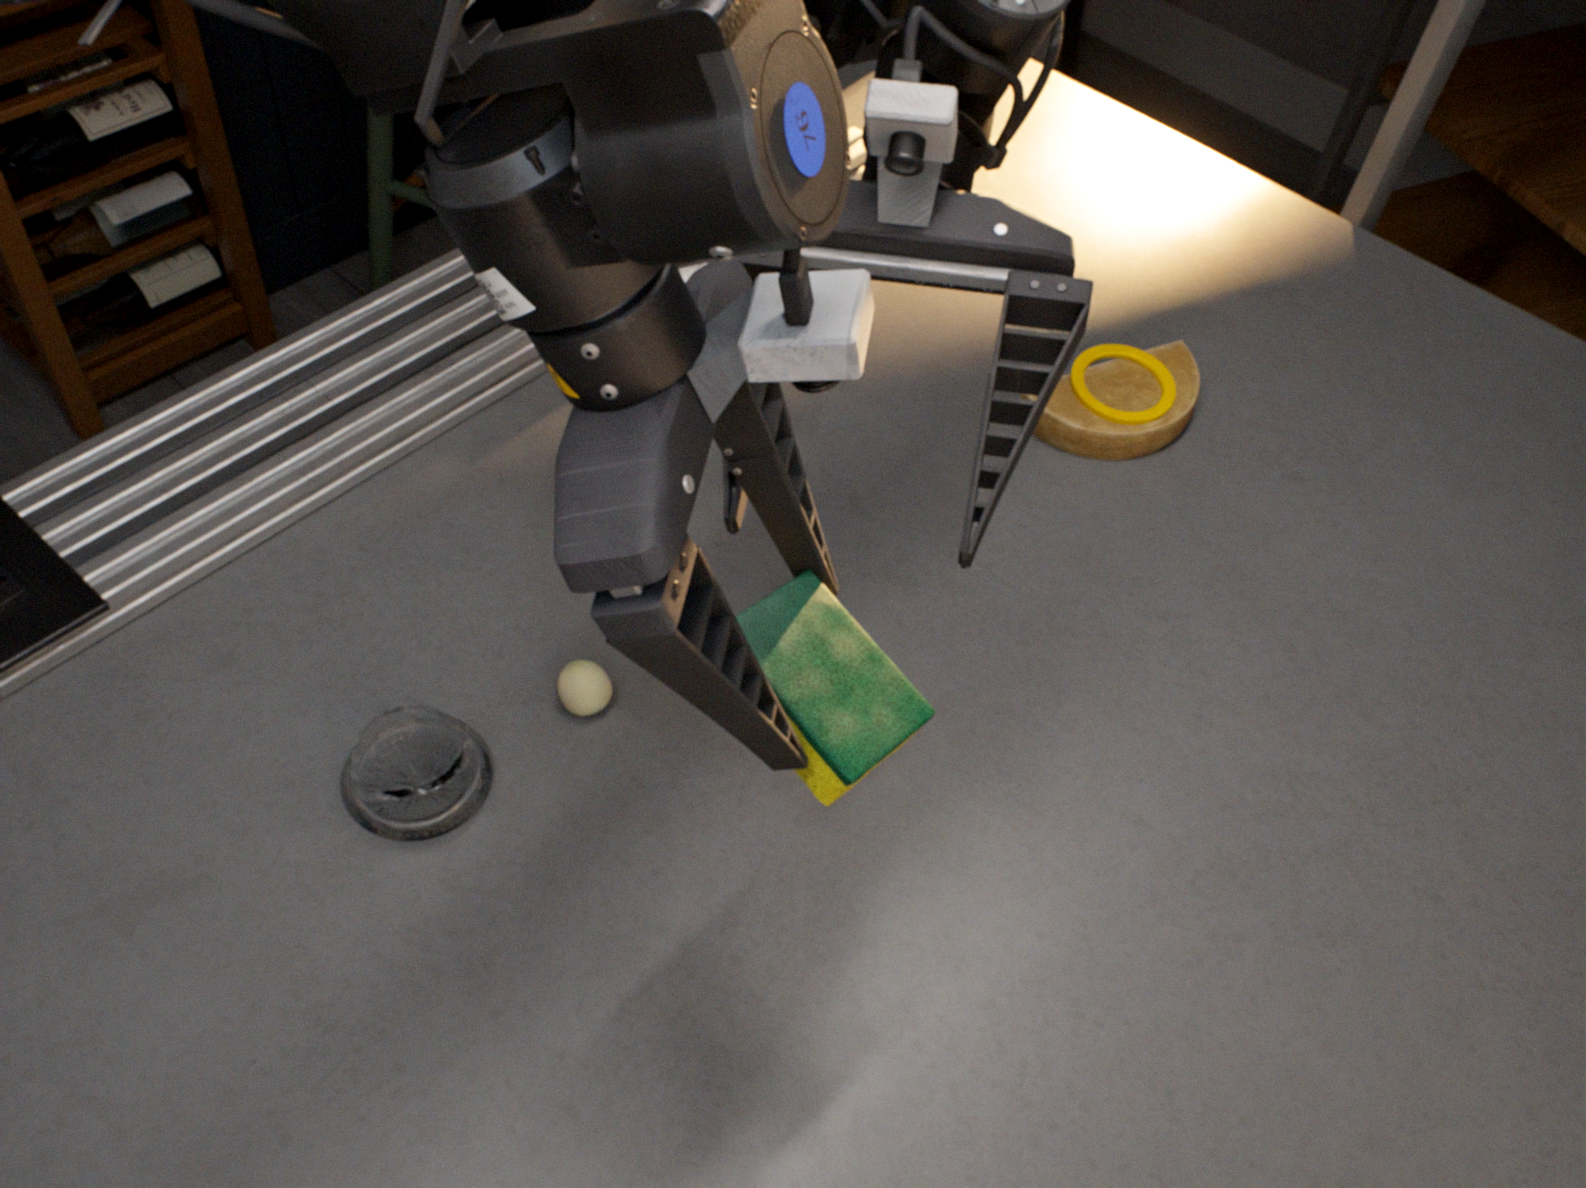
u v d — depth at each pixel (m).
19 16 1.691
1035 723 0.812
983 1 0.563
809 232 0.363
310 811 0.736
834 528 0.896
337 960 0.685
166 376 1.948
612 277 0.396
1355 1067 0.695
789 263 0.400
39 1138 0.622
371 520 0.867
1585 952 0.747
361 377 0.903
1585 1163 0.674
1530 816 0.800
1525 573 0.923
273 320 2.039
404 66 0.344
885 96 0.559
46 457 1.834
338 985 0.678
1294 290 1.099
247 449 0.855
